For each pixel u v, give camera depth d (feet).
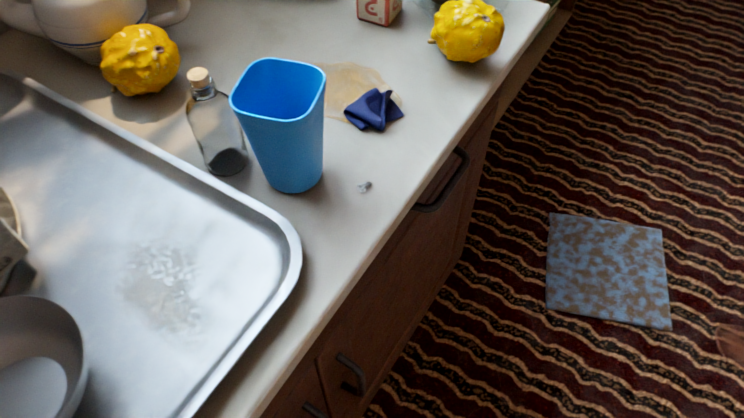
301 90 1.426
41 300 1.176
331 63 1.860
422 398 3.214
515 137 4.424
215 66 1.855
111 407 1.186
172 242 1.432
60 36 1.697
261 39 1.939
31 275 1.378
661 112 4.579
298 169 1.420
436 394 3.227
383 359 2.805
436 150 1.627
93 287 1.357
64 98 1.687
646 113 4.573
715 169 4.215
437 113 1.717
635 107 4.616
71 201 1.513
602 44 5.104
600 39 5.148
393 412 3.168
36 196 1.524
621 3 5.478
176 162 1.533
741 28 5.231
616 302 3.542
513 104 4.646
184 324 1.298
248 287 1.354
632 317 3.479
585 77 4.839
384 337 2.578
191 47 1.915
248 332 1.236
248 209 1.449
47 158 1.606
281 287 1.302
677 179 4.160
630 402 3.193
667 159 4.277
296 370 1.642
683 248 3.802
